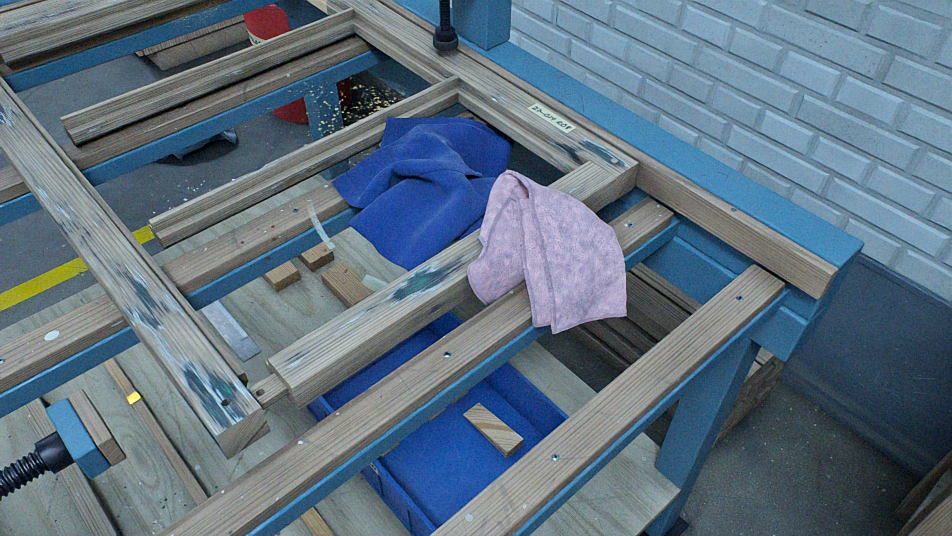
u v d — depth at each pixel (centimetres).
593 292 84.5
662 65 151.2
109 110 100.5
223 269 86.3
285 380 69.3
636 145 93.5
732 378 101.3
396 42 113.4
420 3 118.4
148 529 121.2
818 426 162.3
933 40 110.8
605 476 127.8
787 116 135.4
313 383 70.8
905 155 122.3
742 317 80.4
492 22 105.9
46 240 200.5
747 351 97.1
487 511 65.1
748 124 142.4
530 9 172.9
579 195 87.6
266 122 238.1
